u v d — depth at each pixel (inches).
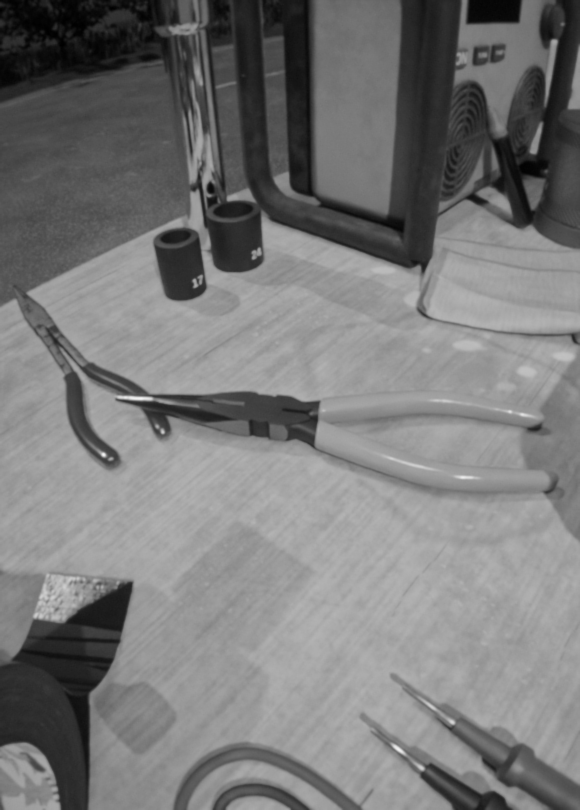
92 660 6.48
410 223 12.86
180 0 10.12
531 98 15.81
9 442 9.75
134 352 11.66
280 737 6.02
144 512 8.53
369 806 5.39
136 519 8.43
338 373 10.92
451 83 10.30
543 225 15.27
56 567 7.79
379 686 6.45
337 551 7.93
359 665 6.66
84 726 6.07
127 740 5.97
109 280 14.09
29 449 9.60
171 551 7.99
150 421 9.72
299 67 13.38
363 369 10.99
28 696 4.35
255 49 12.87
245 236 13.32
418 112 10.94
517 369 10.87
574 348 11.36
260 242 13.85
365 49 11.47
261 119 14.33
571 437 9.43
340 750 5.88
